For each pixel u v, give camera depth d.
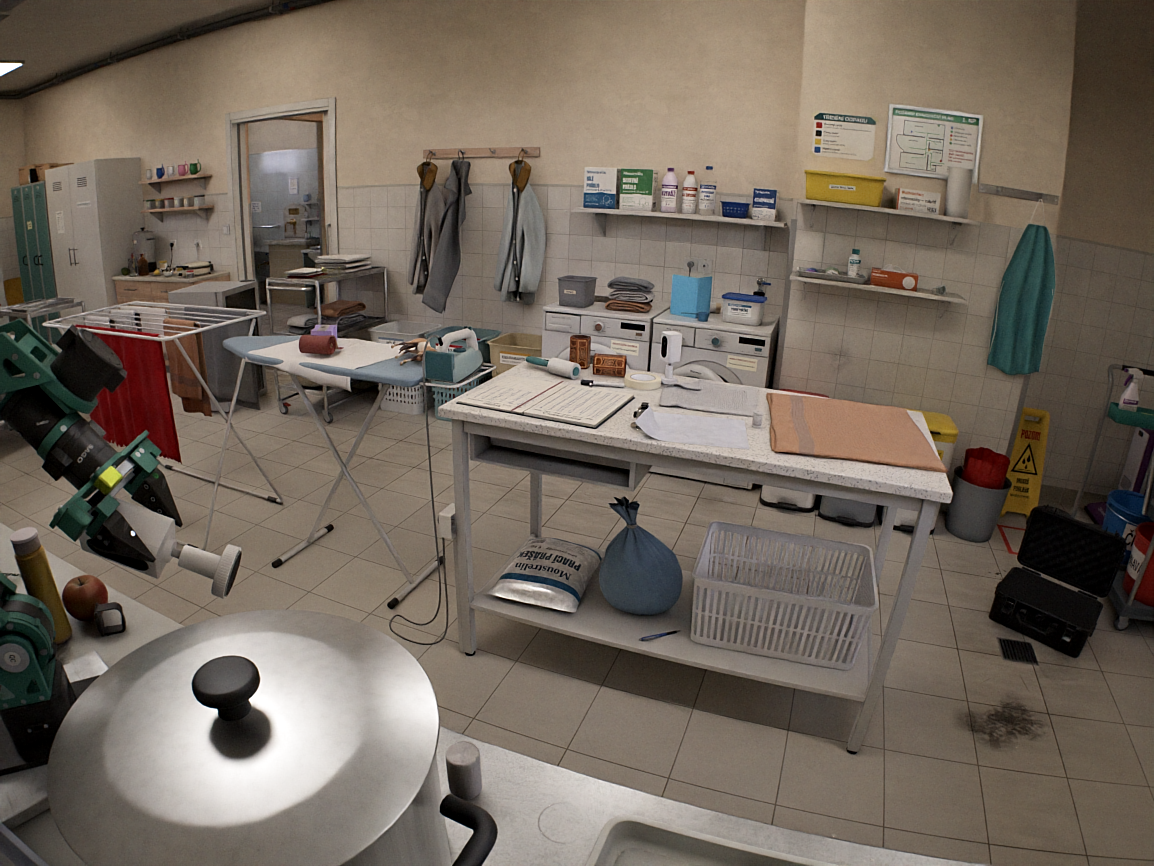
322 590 2.450
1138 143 2.609
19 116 5.572
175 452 2.504
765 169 3.413
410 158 4.148
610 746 1.796
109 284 5.069
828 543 2.041
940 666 2.096
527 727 1.857
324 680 0.396
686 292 3.369
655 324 3.327
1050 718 1.801
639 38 3.401
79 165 4.733
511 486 3.410
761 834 0.581
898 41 2.621
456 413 1.808
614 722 1.889
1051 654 2.109
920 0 2.515
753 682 2.060
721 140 3.444
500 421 1.765
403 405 4.371
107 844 0.263
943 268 2.891
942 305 2.944
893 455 1.571
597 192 3.642
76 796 0.285
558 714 1.914
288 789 0.313
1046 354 3.149
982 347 2.933
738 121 3.376
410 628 2.273
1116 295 2.901
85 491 0.512
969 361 2.978
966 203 2.632
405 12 3.814
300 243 7.932
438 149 4.040
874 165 2.861
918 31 2.571
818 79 2.819
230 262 5.021
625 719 1.901
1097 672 1.985
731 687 2.038
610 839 0.560
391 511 3.095
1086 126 2.697
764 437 1.689
